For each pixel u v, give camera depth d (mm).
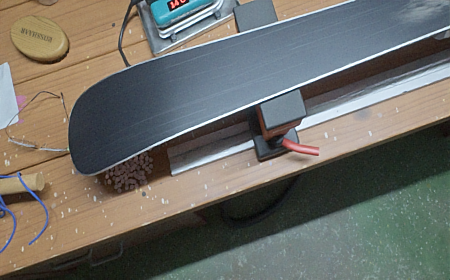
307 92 655
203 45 511
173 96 494
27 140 666
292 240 1420
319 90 654
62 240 618
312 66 495
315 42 504
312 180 1472
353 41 501
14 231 624
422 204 1421
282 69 496
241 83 494
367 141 626
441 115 629
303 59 498
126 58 690
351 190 1452
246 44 508
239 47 508
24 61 707
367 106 633
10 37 688
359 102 631
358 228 1415
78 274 1439
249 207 1461
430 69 646
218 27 698
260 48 506
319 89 655
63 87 688
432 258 1371
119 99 509
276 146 596
